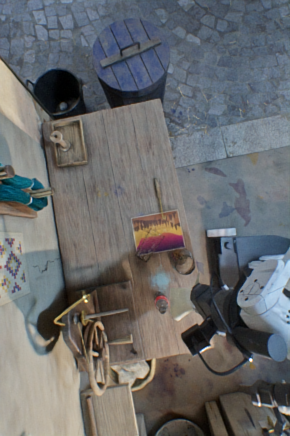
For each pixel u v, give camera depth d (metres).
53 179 1.004
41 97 1.713
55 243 0.958
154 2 1.967
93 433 0.867
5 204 0.634
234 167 1.782
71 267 0.959
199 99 1.856
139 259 0.950
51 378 0.731
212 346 0.902
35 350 0.677
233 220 1.739
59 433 0.715
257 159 1.781
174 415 1.613
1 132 0.726
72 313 0.652
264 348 0.318
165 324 0.918
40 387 0.666
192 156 1.807
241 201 1.752
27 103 0.964
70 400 0.823
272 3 1.919
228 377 1.622
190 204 1.767
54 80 1.720
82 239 0.970
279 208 1.734
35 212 0.792
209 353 1.644
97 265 0.955
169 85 1.880
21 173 0.798
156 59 1.213
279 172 1.763
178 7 1.951
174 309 0.687
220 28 1.914
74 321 0.629
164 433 1.598
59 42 1.966
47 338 0.754
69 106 1.886
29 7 2.017
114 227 0.969
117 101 1.359
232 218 1.741
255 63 1.867
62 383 0.792
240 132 1.811
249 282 0.392
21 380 0.594
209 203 1.761
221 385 1.618
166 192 0.976
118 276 0.947
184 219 0.960
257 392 0.802
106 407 0.895
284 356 0.316
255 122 1.815
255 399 0.795
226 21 1.919
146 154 0.997
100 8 1.984
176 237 0.949
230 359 1.634
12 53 1.974
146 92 1.260
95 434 0.869
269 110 1.819
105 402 0.897
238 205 1.750
